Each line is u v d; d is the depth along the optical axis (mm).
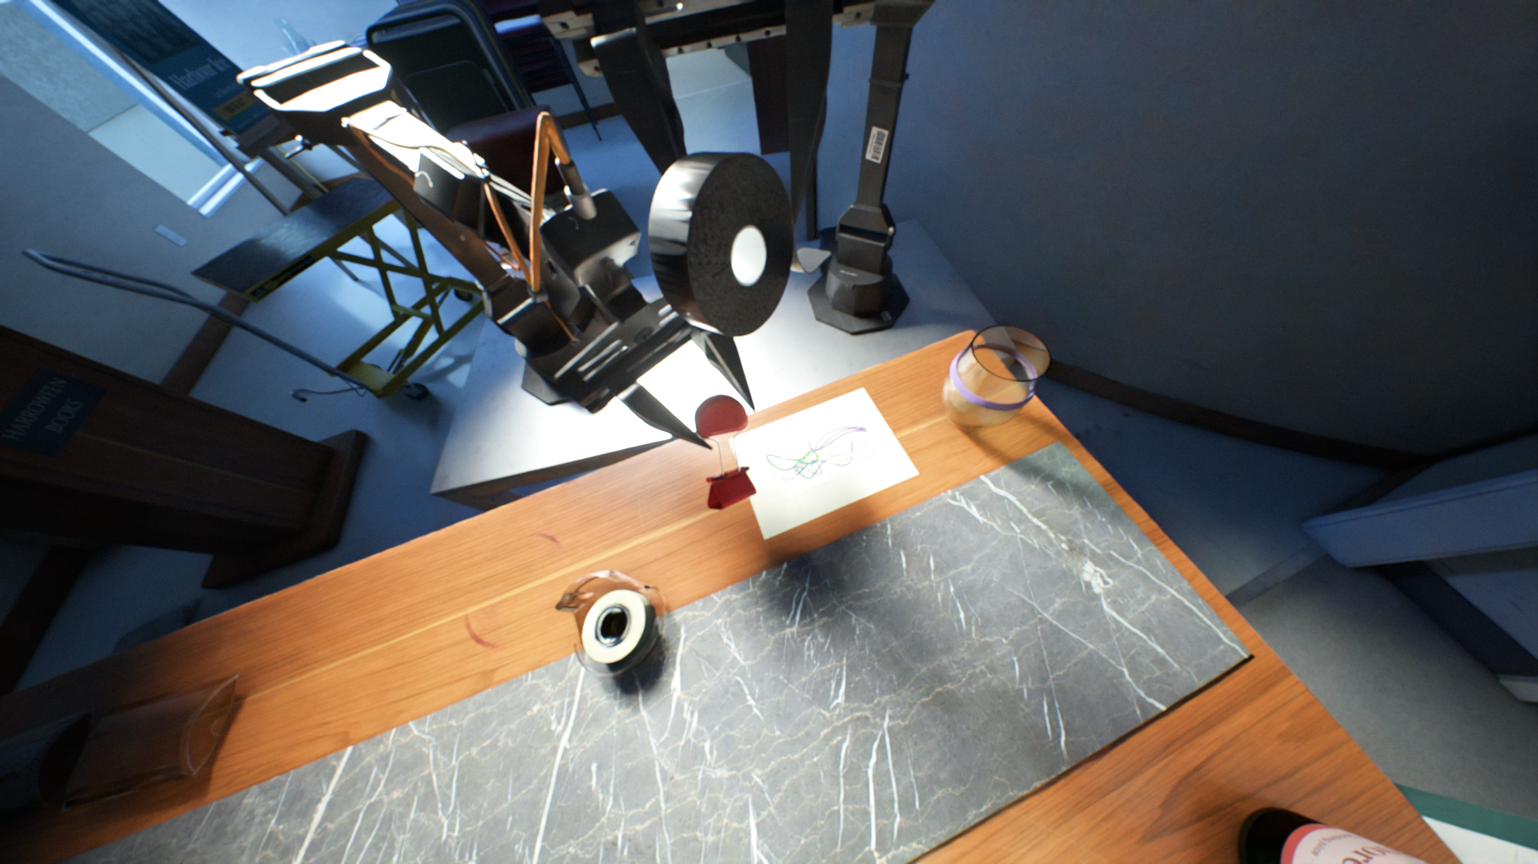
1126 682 257
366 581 345
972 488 343
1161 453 1213
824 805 238
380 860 237
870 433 385
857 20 161
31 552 1220
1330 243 744
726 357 276
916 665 274
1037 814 228
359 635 319
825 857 225
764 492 360
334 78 294
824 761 249
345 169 2894
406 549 359
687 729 265
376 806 253
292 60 297
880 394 410
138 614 1201
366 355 1825
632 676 285
